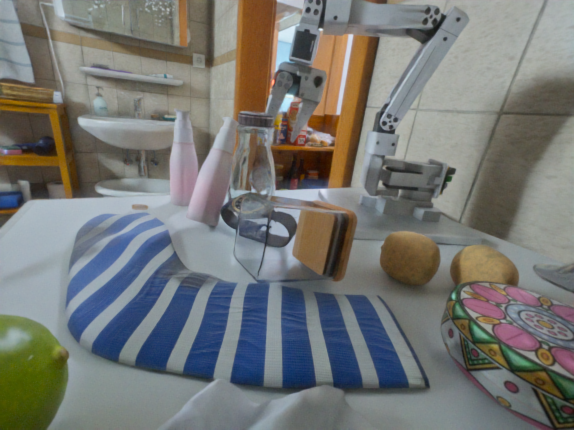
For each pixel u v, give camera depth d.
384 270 0.263
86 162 1.834
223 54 1.677
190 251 0.277
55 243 0.266
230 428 0.126
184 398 0.140
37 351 0.103
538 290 0.273
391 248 0.250
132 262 0.233
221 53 1.711
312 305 0.201
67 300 0.191
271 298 0.201
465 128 0.489
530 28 0.407
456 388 0.161
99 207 0.359
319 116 2.002
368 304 0.211
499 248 0.362
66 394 0.137
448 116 0.513
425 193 0.409
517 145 0.426
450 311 0.172
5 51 1.442
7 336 0.098
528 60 0.410
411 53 0.571
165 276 0.217
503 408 0.154
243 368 0.151
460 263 0.241
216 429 0.118
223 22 1.632
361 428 0.129
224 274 0.246
